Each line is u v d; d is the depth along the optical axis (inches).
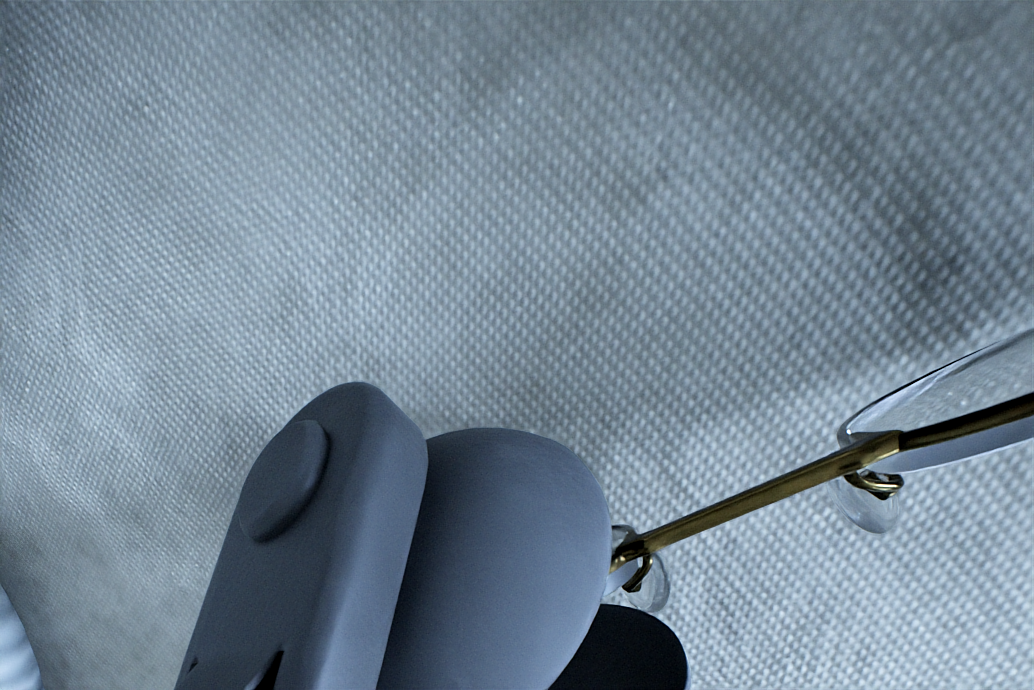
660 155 2.57
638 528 3.35
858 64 2.24
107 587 5.32
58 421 4.46
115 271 3.76
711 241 2.65
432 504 2.06
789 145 2.42
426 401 3.45
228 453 4.05
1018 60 2.10
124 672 5.88
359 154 2.98
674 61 2.42
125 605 5.36
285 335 3.56
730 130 2.46
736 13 2.29
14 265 4.01
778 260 2.61
